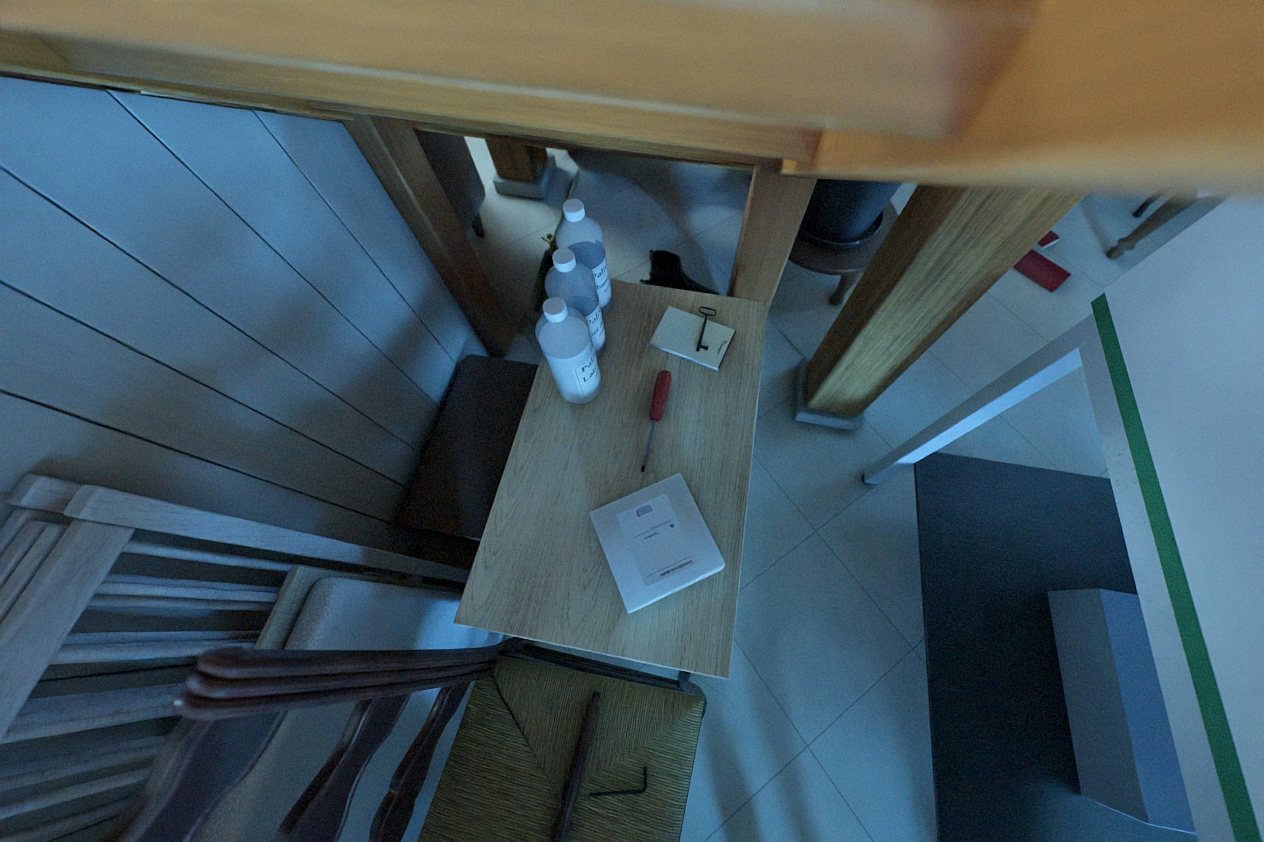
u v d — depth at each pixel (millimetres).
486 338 1455
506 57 150
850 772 1091
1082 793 883
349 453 970
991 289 1685
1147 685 846
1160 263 554
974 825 866
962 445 1433
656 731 731
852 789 1077
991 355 1569
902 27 124
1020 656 983
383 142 849
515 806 695
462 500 1164
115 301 545
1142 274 574
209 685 329
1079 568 1058
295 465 839
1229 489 449
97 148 508
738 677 1170
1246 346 454
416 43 151
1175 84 77
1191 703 465
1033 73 116
